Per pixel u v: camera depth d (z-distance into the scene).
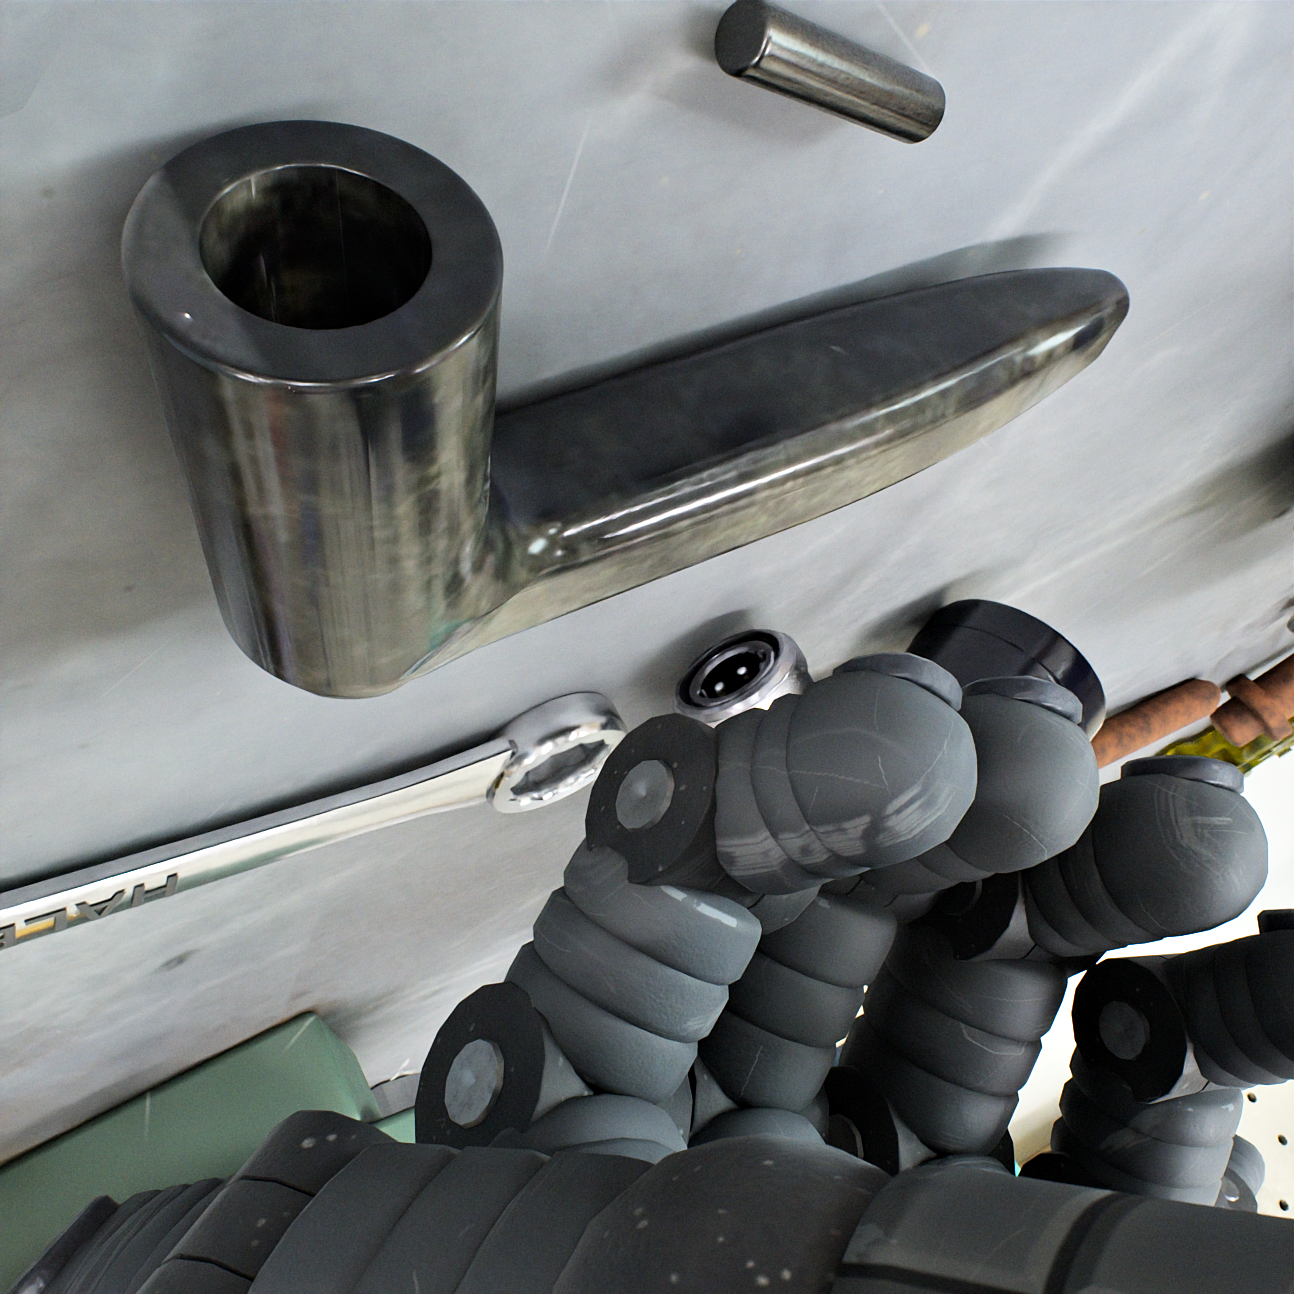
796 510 0.154
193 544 0.140
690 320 0.150
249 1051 0.303
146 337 0.093
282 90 0.100
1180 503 0.312
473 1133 0.097
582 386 0.151
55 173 0.097
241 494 0.101
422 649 0.126
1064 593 0.329
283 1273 0.072
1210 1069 0.111
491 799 0.228
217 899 0.227
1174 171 0.177
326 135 0.100
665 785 0.098
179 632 0.153
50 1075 0.260
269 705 0.178
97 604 0.141
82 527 0.130
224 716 0.175
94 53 0.091
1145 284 0.202
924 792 0.088
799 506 0.153
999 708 0.101
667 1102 0.102
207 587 0.148
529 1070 0.096
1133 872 0.104
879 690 0.091
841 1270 0.054
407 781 0.212
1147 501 0.297
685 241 0.138
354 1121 0.084
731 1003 0.111
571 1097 0.096
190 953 0.242
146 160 0.099
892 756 0.088
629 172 0.125
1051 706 0.102
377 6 0.098
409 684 0.193
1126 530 0.309
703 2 0.113
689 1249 0.057
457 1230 0.068
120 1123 0.296
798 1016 0.110
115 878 0.188
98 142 0.096
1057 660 0.266
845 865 0.093
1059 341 0.161
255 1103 0.298
